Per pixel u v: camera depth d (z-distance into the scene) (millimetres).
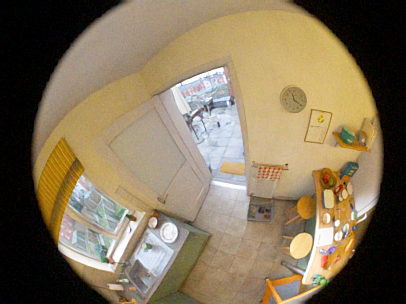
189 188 1586
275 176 988
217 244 1253
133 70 604
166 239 768
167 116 1104
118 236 675
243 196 1771
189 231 812
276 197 1428
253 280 567
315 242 275
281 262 624
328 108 320
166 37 341
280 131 708
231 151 2796
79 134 354
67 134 234
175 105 1240
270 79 468
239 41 344
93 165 504
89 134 450
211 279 757
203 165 1979
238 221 1456
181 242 734
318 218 406
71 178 253
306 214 648
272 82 476
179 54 530
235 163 2425
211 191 2094
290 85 406
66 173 219
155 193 1016
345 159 372
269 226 1182
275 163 973
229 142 3121
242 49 385
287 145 757
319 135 497
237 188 1939
